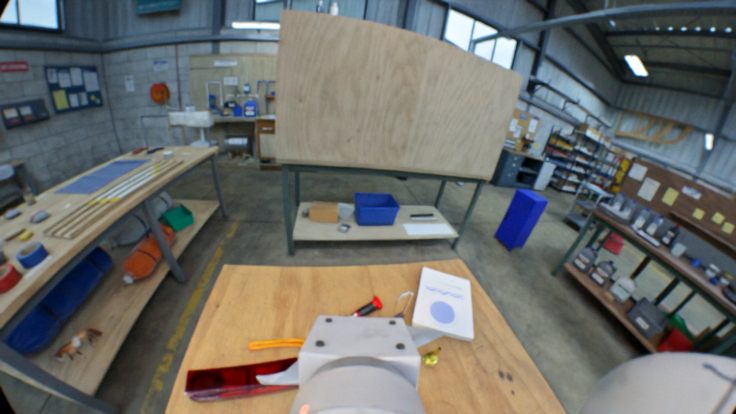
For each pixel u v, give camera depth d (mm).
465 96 1294
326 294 565
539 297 1596
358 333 136
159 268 1038
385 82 1161
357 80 1125
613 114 4934
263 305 489
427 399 343
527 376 380
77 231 448
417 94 1234
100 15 1595
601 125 5082
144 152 1321
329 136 1263
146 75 2366
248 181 2831
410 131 1354
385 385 78
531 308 1478
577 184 5698
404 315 503
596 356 1011
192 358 317
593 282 1538
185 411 227
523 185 4759
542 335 1232
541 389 345
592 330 1230
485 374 394
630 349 999
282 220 2139
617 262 2247
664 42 2293
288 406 297
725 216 581
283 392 318
